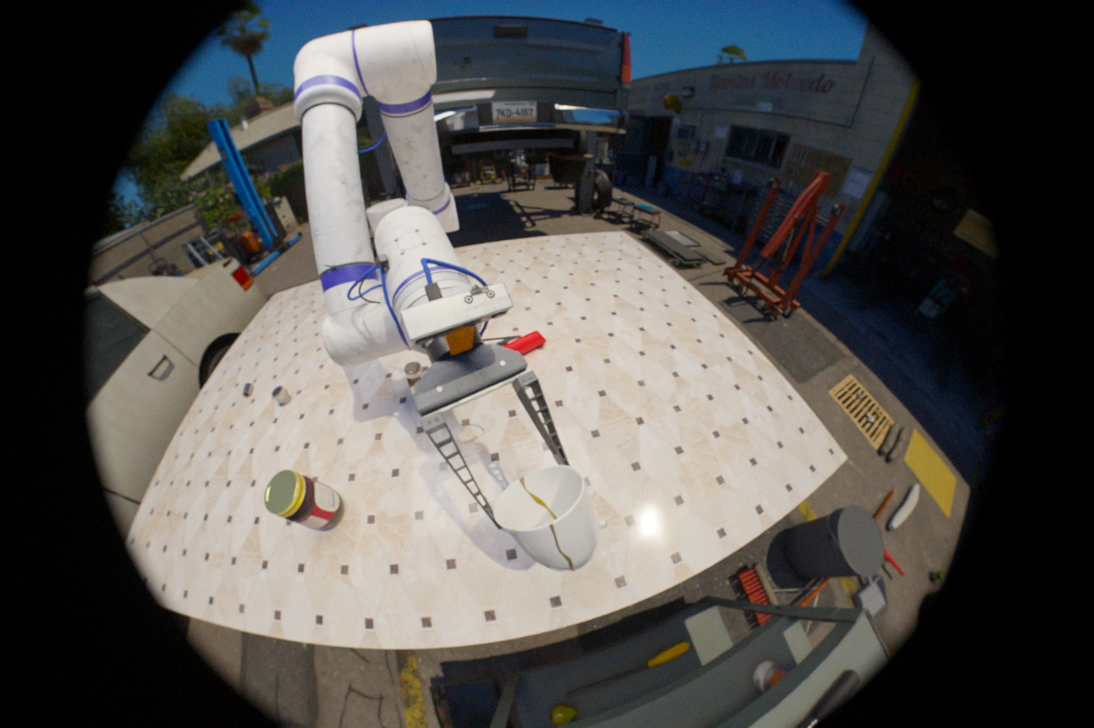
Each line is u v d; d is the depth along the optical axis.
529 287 0.835
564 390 0.542
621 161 6.183
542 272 0.908
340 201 0.302
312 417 0.472
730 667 0.269
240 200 2.945
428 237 0.272
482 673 0.559
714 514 0.345
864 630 0.150
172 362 0.688
